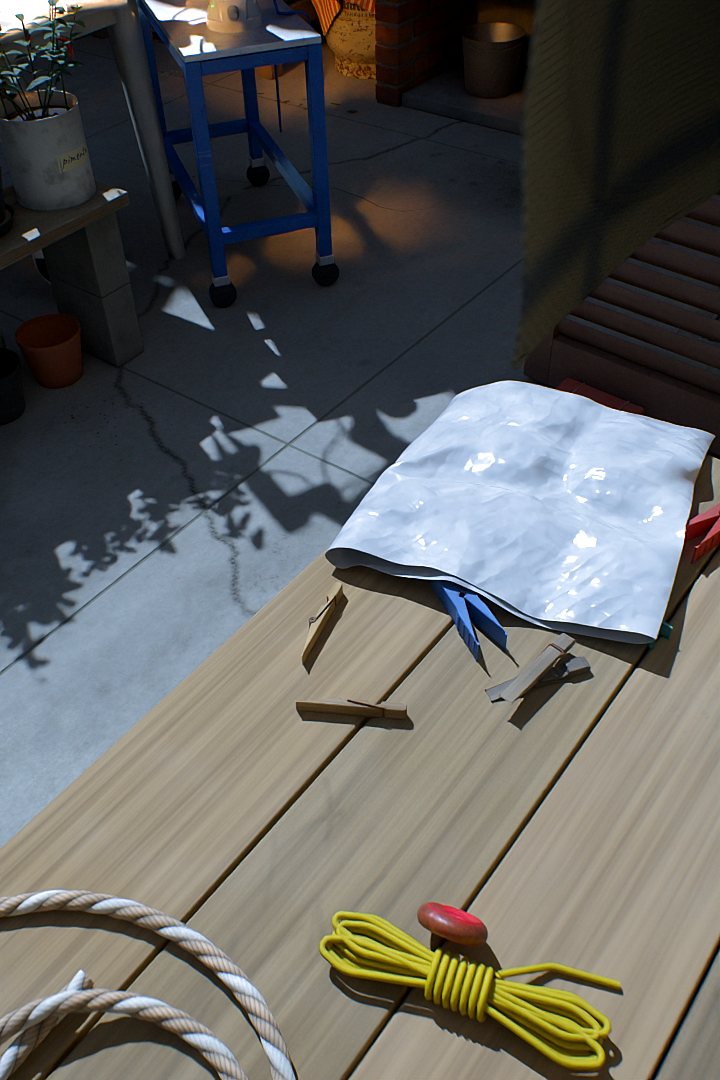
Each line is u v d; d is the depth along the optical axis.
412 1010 0.503
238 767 0.611
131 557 1.898
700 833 0.569
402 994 0.510
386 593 0.714
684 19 0.188
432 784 0.599
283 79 3.786
